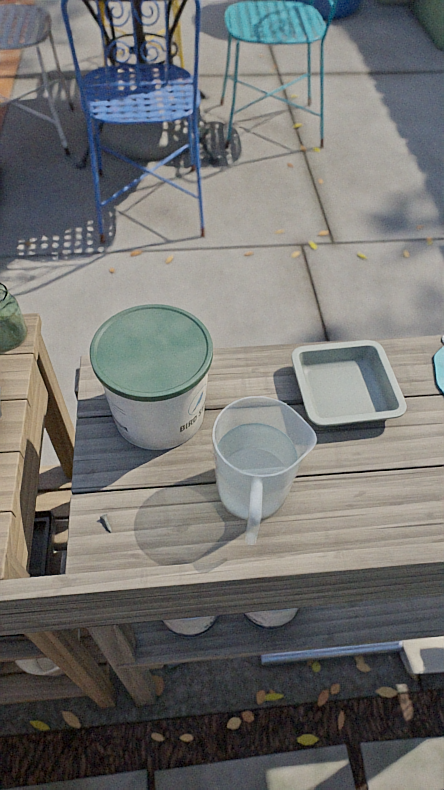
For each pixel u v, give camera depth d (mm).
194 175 2455
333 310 1990
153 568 541
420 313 1993
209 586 545
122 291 2016
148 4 3547
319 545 590
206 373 578
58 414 857
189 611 607
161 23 3383
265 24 2330
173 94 1960
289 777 1172
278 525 602
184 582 534
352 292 2047
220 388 708
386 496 626
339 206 2353
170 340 596
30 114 2718
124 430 637
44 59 3063
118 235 2200
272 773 1175
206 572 540
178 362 578
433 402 705
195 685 1272
